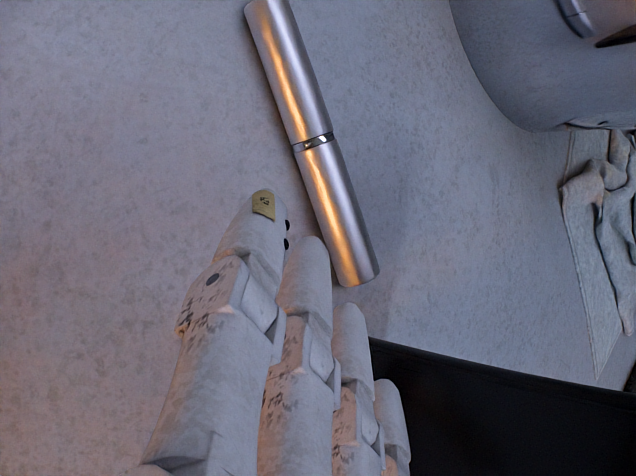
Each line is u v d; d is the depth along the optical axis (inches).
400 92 11.45
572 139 17.28
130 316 7.67
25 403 6.52
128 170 7.68
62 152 7.01
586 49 9.95
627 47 9.00
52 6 6.76
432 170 12.09
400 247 11.36
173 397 2.15
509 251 14.26
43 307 6.81
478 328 13.28
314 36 9.95
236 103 8.87
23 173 6.64
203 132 8.48
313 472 2.47
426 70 12.07
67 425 6.91
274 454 2.55
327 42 10.15
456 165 12.69
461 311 12.78
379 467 3.33
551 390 6.37
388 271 11.12
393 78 11.32
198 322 2.62
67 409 6.93
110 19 7.39
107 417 7.34
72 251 7.12
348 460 3.17
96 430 7.20
